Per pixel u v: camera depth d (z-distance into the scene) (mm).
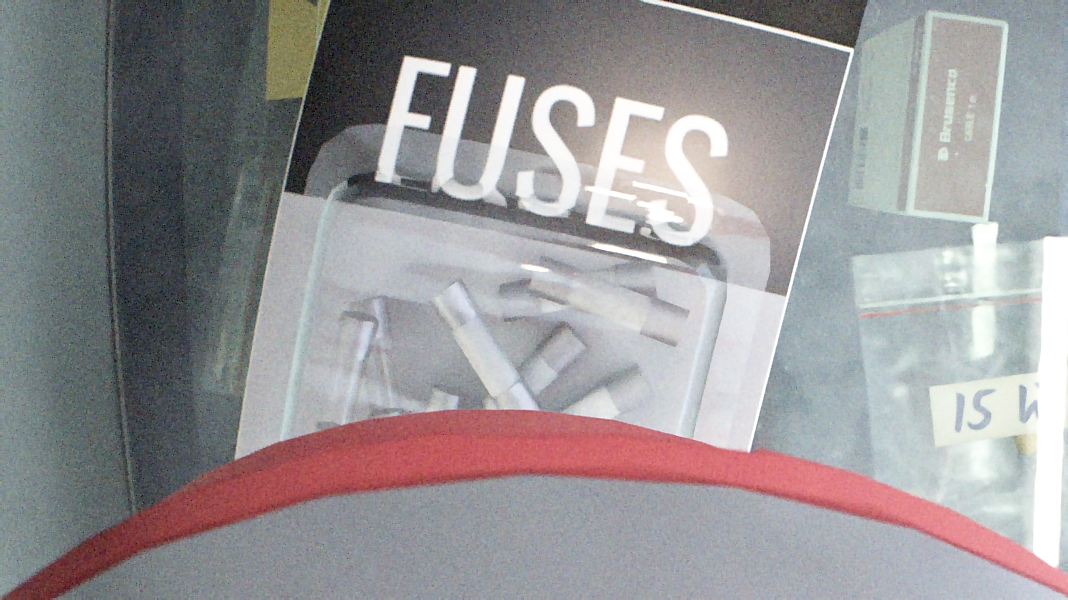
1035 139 580
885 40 504
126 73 503
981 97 445
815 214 577
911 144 451
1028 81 571
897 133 475
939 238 589
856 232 583
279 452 81
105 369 528
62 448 481
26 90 414
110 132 503
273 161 530
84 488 506
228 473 80
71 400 489
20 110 411
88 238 498
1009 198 588
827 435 611
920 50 441
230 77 514
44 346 458
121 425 551
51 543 469
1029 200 589
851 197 568
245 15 505
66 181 466
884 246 586
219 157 525
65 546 484
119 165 516
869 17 552
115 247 523
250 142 525
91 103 484
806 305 590
